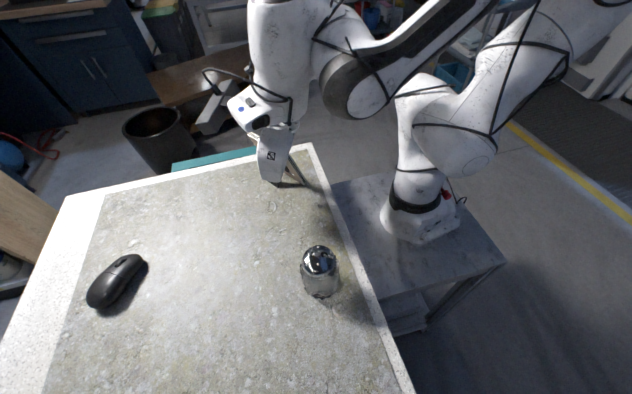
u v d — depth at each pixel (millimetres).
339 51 320
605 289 1350
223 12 4554
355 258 532
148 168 2086
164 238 579
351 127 2313
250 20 323
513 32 405
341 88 318
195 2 2700
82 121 2559
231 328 455
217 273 521
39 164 2175
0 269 1327
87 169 2110
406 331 1142
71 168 2126
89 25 2080
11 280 1373
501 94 378
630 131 2127
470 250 692
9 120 2358
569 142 2072
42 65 2183
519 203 1716
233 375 412
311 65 388
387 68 312
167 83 2049
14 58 2059
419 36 298
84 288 513
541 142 2083
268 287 499
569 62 402
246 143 2234
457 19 299
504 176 1871
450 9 289
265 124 419
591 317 1270
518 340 1222
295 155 734
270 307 475
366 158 2052
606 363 1152
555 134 2141
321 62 343
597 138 2084
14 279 1376
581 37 373
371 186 849
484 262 670
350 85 312
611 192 1744
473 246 699
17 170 2013
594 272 1408
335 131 2286
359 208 795
